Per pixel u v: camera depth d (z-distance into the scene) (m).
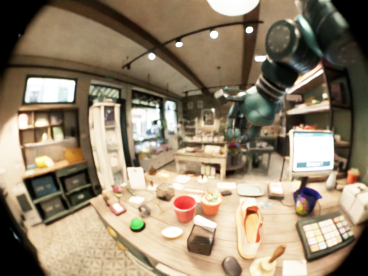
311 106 0.600
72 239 0.563
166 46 1.694
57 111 1.122
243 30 1.157
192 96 5.659
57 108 1.021
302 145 0.358
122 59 1.825
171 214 0.455
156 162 3.237
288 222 0.267
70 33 0.564
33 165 0.620
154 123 3.243
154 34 1.304
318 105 0.497
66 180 1.065
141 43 1.296
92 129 0.748
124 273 0.451
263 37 1.191
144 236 0.312
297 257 0.109
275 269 0.113
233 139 4.596
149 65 2.348
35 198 0.483
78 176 1.294
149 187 0.680
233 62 2.308
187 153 2.191
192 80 3.200
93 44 1.057
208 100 5.339
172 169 3.348
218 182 0.742
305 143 0.351
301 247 0.133
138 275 0.472
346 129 0.323
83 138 1.712
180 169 3.326
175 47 1.757
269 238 0.237
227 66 2.554
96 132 0.692
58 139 1.069
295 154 0.373
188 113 5.895
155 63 2.298
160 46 1.436
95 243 0.684
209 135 5.360
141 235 0.315
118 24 0.769
